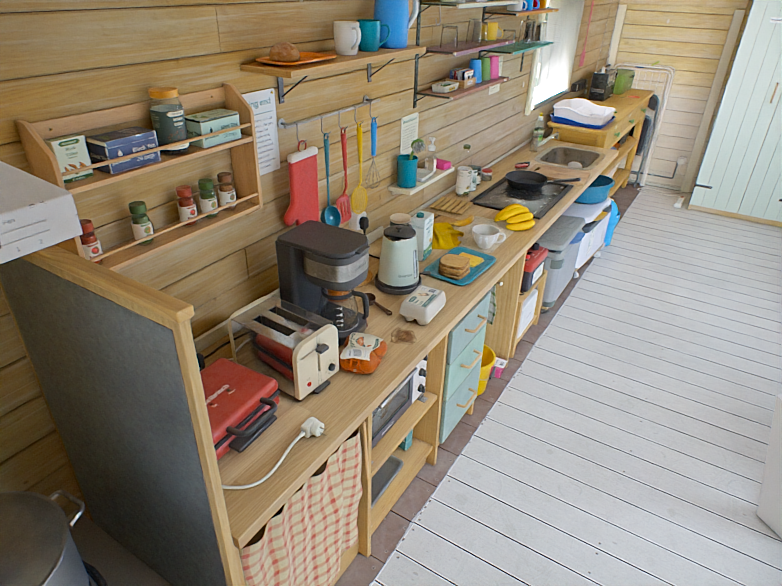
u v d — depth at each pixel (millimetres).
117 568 1304
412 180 2377
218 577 1181
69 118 1173
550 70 3743
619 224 4613
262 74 1502
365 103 2006
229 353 1695
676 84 5019
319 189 2003
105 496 1372
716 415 2616
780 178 4448
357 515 1789
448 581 1877
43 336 1140
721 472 2314
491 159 3394
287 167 1821
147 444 1082
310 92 1811
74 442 1324
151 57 1302
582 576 1906
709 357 3016
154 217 1437
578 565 1936
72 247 1187
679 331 3232
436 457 2305
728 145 4545
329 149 1985
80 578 1060
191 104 1423
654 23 4915
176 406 941
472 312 2099
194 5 1366
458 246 2392
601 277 3793
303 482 1311
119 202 1340
